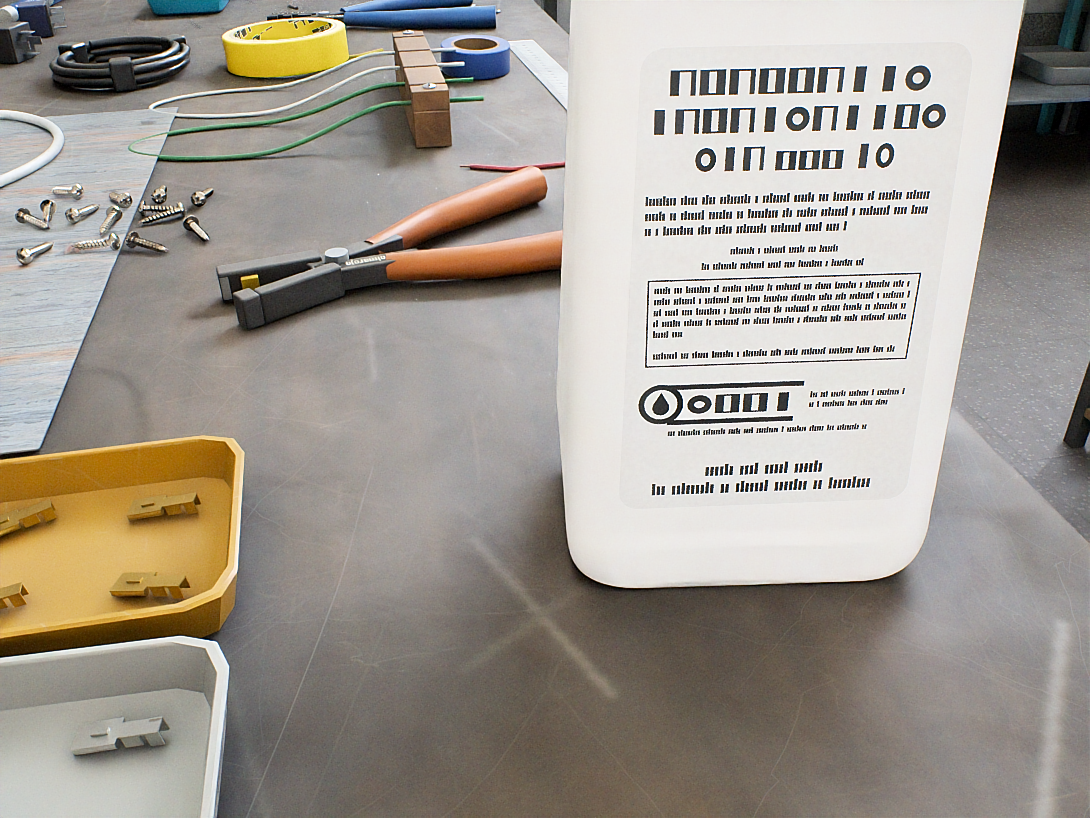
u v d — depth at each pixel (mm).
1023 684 238
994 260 2523
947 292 227
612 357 233
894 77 203
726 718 231
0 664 223
